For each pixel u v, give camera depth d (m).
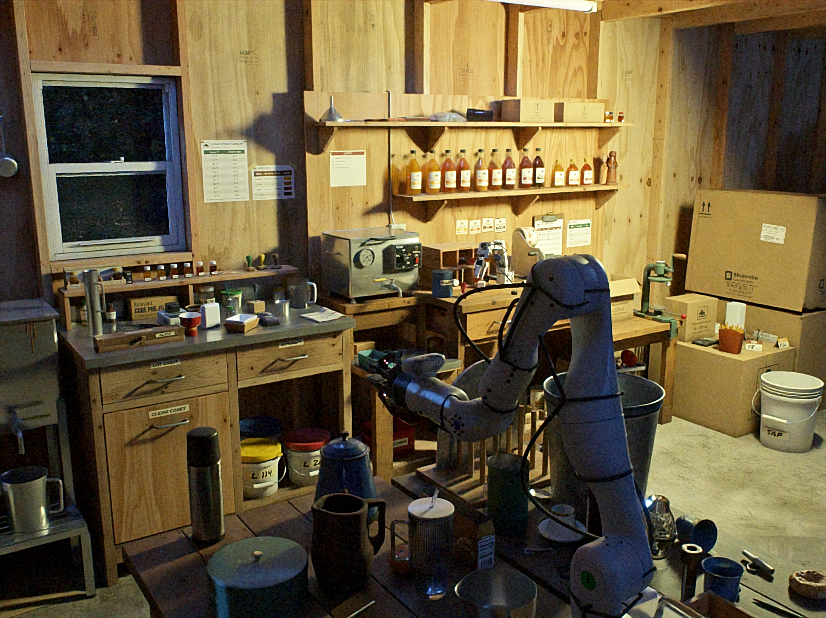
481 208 4.385
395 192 4.061
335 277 3.727
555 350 5.043
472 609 1.447
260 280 3.848
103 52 3.282
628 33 4.899
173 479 3.061
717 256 4.986
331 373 4.162
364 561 1.619
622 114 4.996
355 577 1.615
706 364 4.531
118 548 2.994
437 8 4.120
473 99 4.224
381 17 3.952
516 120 4.220
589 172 4.588
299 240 3.924
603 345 1.157
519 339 1.197
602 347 1.157
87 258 3.392
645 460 1.939
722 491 3.775
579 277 1.121
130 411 2.922
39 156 3.205
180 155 3.520
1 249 3.205
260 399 3.962
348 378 3.420
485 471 2.237
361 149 3.909
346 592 1.623
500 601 1.574
